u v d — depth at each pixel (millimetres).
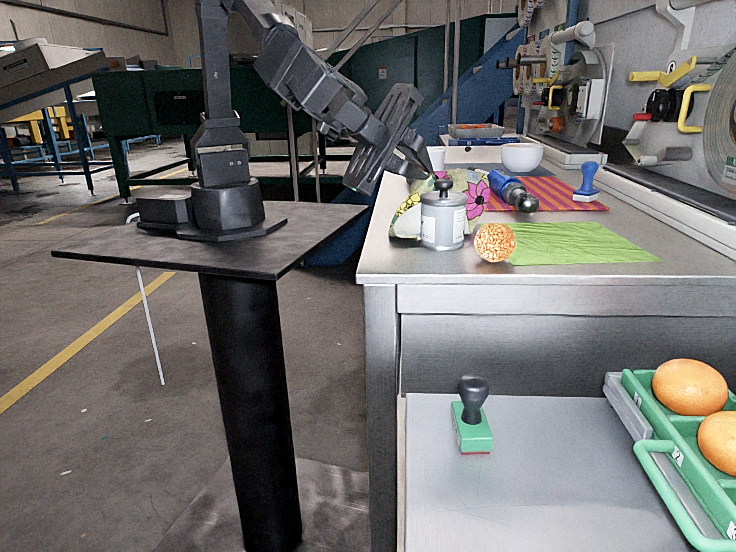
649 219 743
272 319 972
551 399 554
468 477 447
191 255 761
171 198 912
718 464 385
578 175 1107
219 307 917
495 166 1250
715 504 354
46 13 11349
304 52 547
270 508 1114
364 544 1202
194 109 4607
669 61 838
